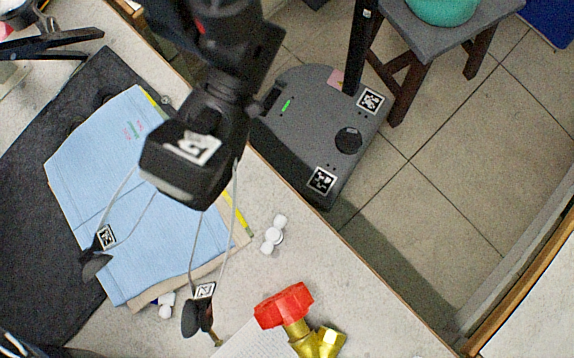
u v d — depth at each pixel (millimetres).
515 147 1343
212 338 545
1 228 597
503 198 1310
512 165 1331
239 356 545
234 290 564
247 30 282
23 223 597
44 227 593
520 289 543
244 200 589
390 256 1295
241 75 323
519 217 1293
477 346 527
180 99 627
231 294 563
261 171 596
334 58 1446
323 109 1238
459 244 1289
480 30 967
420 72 1085
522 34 1433
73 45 662
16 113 643
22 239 592
